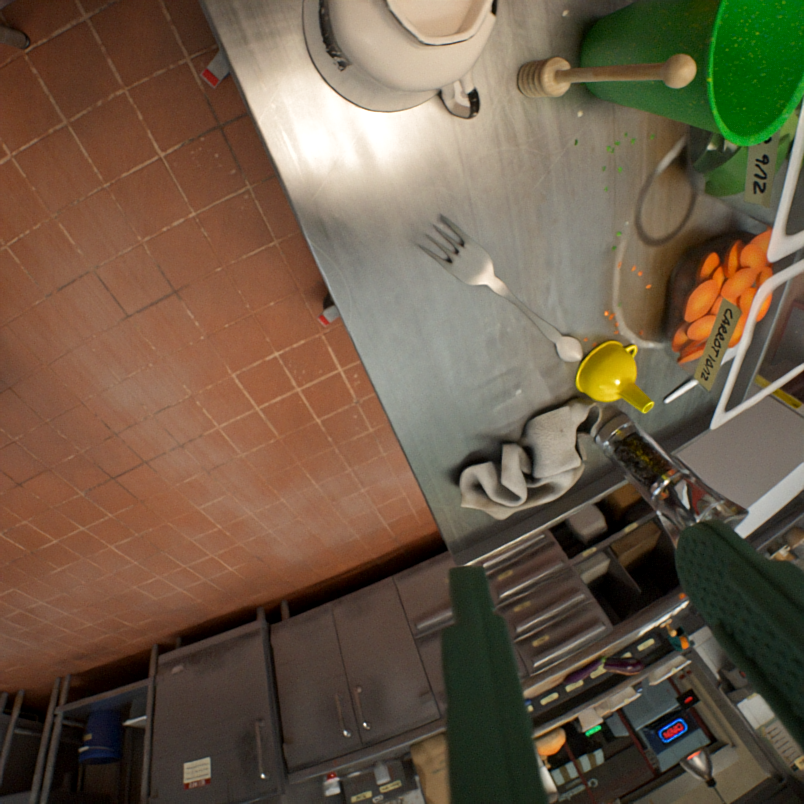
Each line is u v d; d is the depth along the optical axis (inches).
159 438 48.77
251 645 70.96
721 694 61.19
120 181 31.48
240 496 59.30
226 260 39.06
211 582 70.50
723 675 63.25
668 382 16.96
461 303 11.02
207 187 34.44
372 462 63.63
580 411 14.76
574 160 9.41
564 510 19.49
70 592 60.88
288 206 37.96
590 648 55.93
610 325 13.44
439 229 8.94
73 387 40.92
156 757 57.98
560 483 15.19
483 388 13.26
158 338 41.34
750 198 8.40
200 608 74.94
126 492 52.06
